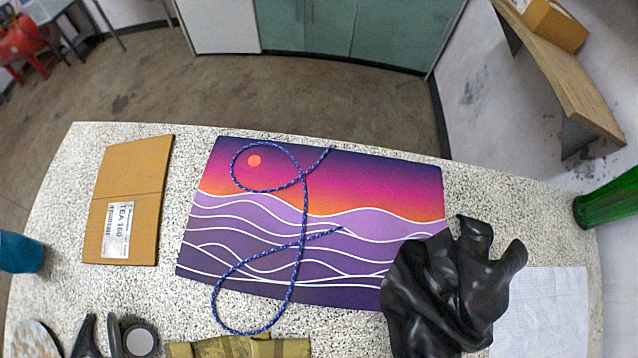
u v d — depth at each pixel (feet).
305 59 4.934
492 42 2.443
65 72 5.113
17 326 0.562
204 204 0.976
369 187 1.042
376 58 4.556
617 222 0.855
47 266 0.778
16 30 2.905
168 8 5.093
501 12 1.321
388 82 4.746
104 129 1.146
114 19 5.094
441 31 3.578
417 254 0.918
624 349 0.529
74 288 0.764
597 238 1.013
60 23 4.571
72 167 1.030
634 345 0.470
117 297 0.785
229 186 1.015
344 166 1.078
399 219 0.987
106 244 0.853
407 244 0.921
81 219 0.909
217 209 0.970
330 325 0.818
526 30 1.139
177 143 1.112
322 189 1.028
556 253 0.940
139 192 0.969
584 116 0.793
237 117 4.180
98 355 0.640
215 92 4.444
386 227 0.971
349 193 1.026
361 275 0.889
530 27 1.147
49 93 4.701
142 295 0.805
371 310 0.834
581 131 1.075
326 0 3.469
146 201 0.954
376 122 4.255
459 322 0.742
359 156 1.104
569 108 0.832
